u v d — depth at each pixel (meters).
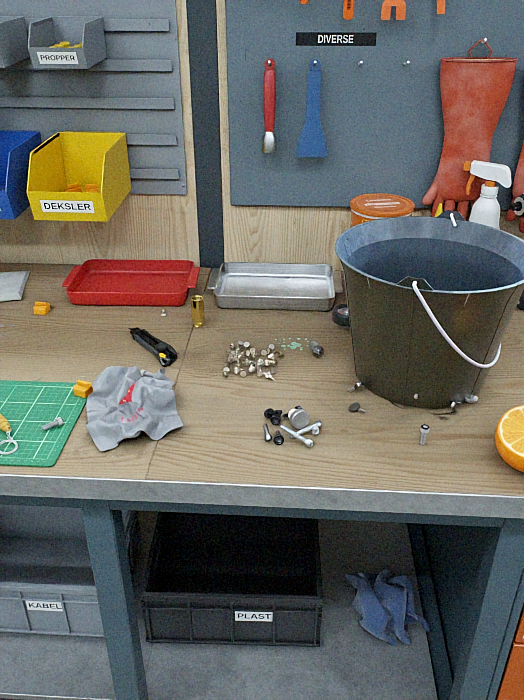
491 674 1.198
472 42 1.313
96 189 1.448
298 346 1.278
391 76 1.354
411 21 1.301
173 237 1.578
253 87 1.382
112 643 1.225
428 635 1.573
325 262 1.585
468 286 1.209
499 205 1.386
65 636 1.554
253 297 1.392
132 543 1.709
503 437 0.942
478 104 1.322
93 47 1.280
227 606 1.464
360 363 1.136
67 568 1.711
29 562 1.729
